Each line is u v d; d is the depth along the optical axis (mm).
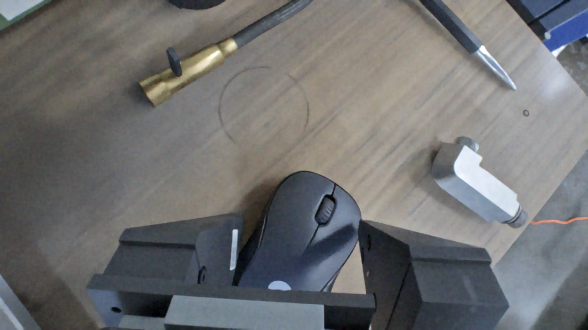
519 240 1256
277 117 228
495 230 244
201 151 217
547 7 291
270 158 224
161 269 101
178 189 212
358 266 224
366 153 235
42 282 192
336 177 230
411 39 253
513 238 246
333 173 230
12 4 182
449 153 223
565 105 269
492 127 255
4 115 200
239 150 221
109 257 200
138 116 213
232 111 224
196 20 227
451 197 242
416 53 252
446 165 220
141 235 110
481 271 103
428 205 238
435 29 258
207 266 123
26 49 206
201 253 114
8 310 175
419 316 99
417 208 236
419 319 100
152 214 207
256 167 221
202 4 221
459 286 98
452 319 99
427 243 113
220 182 216
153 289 92
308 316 87
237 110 224
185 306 88
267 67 231
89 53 213
